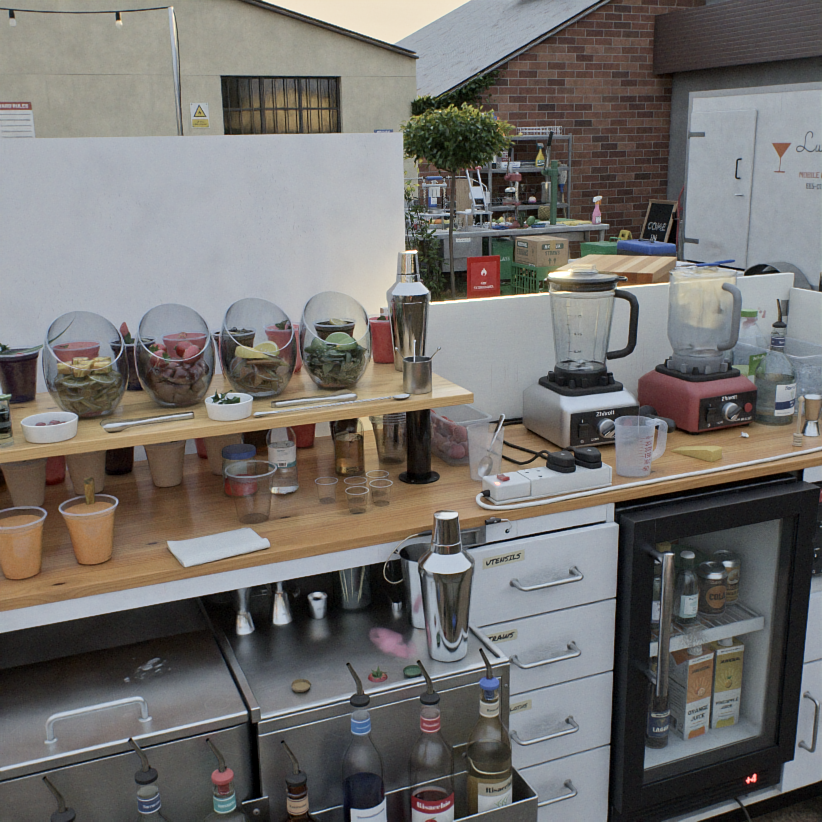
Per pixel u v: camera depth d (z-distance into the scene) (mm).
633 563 1889
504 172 10053
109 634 1704
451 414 2332
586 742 2000
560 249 7315
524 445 2200
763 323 2629
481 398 2353
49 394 1910
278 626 1720
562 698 1948
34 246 2027
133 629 1720
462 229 7811
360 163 2252
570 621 1910
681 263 6774
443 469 2050
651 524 1883
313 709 1468
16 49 8572
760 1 9383
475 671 1565
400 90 9968
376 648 1640
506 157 10351
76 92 8833
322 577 1911
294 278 2254
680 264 6722
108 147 2037
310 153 2200
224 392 1899
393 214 2309
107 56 8861
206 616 1727
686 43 10434
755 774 2213
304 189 2216
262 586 1877
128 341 1904
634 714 1984
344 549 1703
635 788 2034
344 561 1711
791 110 7436
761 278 2591
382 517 1795
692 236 8632
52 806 1347
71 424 1609
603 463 1944
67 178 2018
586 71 10710
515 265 7543
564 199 10979
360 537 1710
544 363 2397
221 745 1424
